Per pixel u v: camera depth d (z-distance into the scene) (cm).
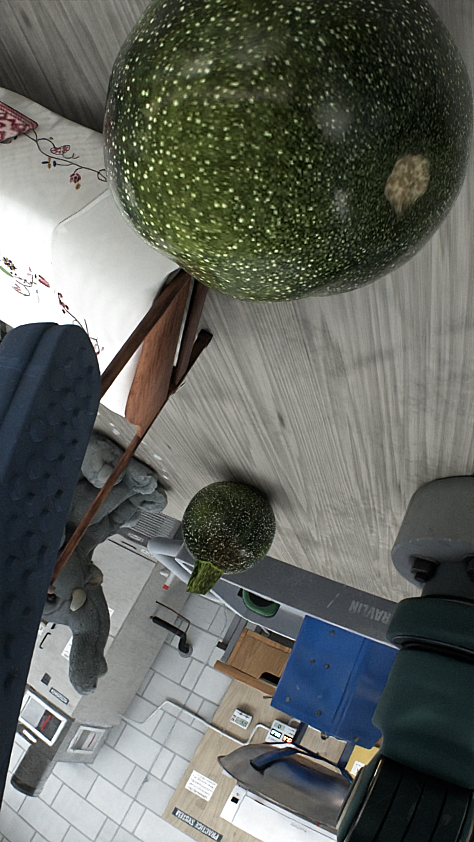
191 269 11.3
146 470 59.6
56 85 19.7
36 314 24.7
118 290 17.8
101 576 57.1
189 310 22.6
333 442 35.3
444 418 27.2
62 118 19.5
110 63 17.8
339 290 11.6
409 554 33.0
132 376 21.3
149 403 24.8
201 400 39.4
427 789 23.8
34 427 6.0
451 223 17.5
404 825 22.3
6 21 17.5
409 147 8.4
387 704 27.4
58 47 17.9
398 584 55.2
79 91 19.6
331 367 28.4
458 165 9.4
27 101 19.4
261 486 48.8
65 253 18.0
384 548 47.7
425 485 33.6
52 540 6.4
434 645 28.1
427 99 8.0
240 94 7.7
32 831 263.7
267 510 47.2
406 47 7.6
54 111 21.1
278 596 75.5
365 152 8.1
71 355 7.2
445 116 8.4
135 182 9.6
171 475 59.6
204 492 47.6
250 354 31.1
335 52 7.3
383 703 28.0
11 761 295.8
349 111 7.7
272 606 84.7
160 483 64.8
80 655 51.4
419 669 27.2
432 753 24.7
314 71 7.4
